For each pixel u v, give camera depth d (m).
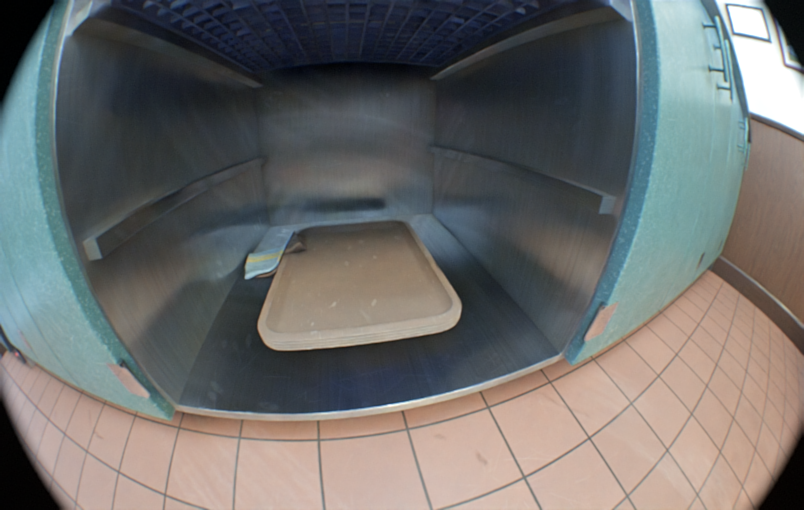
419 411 0.379
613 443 0.253
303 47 0.355
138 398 0.138
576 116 0.231
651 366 0.378
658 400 0.291
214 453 0.237
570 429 0.308
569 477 0.226
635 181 0.182
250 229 0.555
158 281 0.207
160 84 0.164
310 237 0.600
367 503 0.225
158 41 0.112
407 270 0.470
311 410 0.229
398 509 0.219
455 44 0.378
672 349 0.399
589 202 0.215
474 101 0.462
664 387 0.312
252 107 0.520
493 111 0.405
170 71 0.174
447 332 0.353
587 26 0.158
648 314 0.333
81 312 0.080
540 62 0.257
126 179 0.145
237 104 0.428
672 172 0.170
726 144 0.212
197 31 0.163
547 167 0.304
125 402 0.136
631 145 0.168
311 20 0.251
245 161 0.495
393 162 0.732
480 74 0.415
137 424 0.202
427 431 0.343
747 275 0.457
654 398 0.300
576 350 0.282
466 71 0.465
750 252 0.438
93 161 0.088
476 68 0.423
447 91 0.582
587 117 0.215
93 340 0.093
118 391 0.126
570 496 0.195
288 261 0.465
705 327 0.420
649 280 0.257
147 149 0.175
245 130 0.497
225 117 0.382
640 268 0.227
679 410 0.241
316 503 0.213
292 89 0.556
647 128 0.150
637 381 0.356
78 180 0.072
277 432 0.311
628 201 0.195
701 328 0.423
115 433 0.148
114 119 0.104
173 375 0.196
